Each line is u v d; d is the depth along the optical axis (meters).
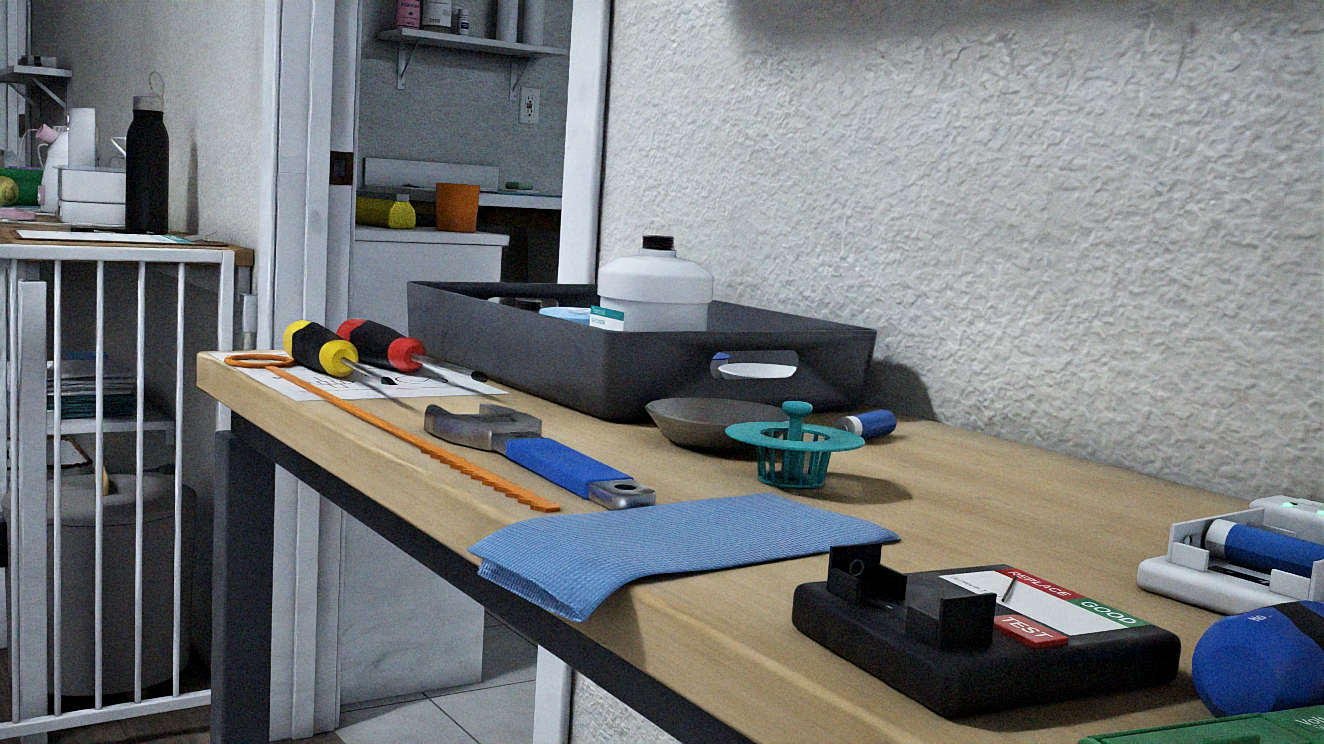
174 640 2.104
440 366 0.851
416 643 2.366
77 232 2.214
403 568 2.329
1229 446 0.675
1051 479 0.683
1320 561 0.441
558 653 0.537
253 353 0.946
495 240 2.326
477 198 2.356
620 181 1.172
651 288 0.781
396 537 0.683
